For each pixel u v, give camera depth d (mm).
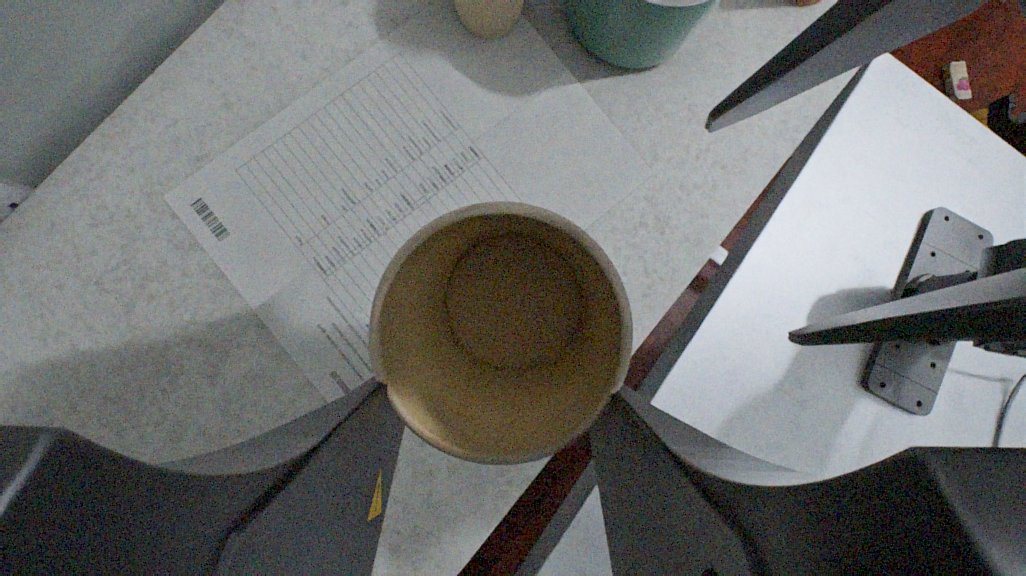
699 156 409
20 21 296
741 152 413
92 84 361
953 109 530
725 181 409
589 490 468
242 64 385
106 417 355
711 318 489
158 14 366
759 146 415
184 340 364
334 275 376
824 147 514
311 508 79
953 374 505
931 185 521
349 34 394
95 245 365
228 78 383
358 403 105
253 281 371
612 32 365
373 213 383
